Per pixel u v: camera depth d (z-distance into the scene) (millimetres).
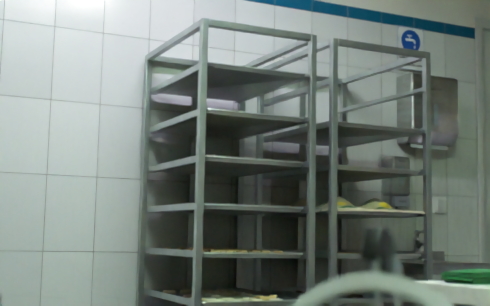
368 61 3719
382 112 3723
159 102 3227
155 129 3084
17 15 3007
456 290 1627
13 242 2912
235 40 3415
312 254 2722
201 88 2602
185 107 3276
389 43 3785
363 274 881
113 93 3144
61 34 3076
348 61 3668
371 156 3668
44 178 2987
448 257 3806
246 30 2701
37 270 2939
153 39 3245
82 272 3013
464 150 3922
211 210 2765
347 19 3691
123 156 3135
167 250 2852
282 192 3438
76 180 3041
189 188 3246
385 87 3747
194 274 2527
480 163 3942
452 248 3823
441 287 1671
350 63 3671
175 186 3219
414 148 3785
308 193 2752
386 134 3071
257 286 3292
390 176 3114
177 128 3023
